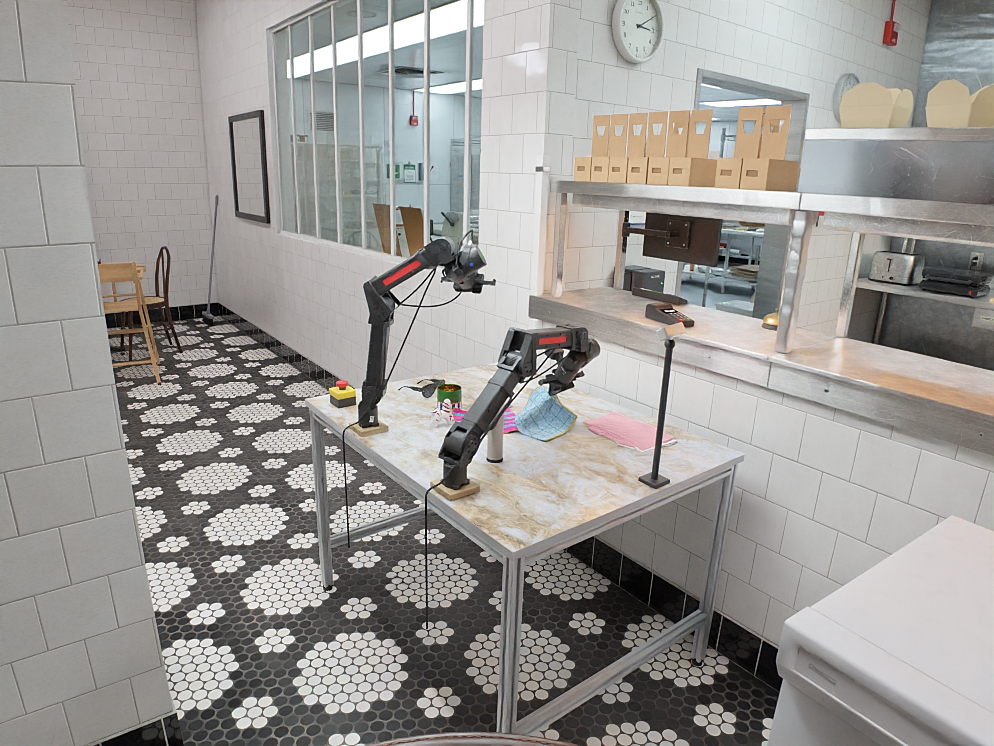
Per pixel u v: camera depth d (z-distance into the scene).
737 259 12.712
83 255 1.290
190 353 5.483
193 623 2.230
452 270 1.796
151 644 1.587
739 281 8.956
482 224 2.873
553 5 2.334
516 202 2.662
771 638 2.002
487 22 2.621
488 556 2.706
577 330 1.822
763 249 4.048
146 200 6.170
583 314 2.423
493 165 2.743
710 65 3.091
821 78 3.722
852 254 1.991
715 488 2.091
